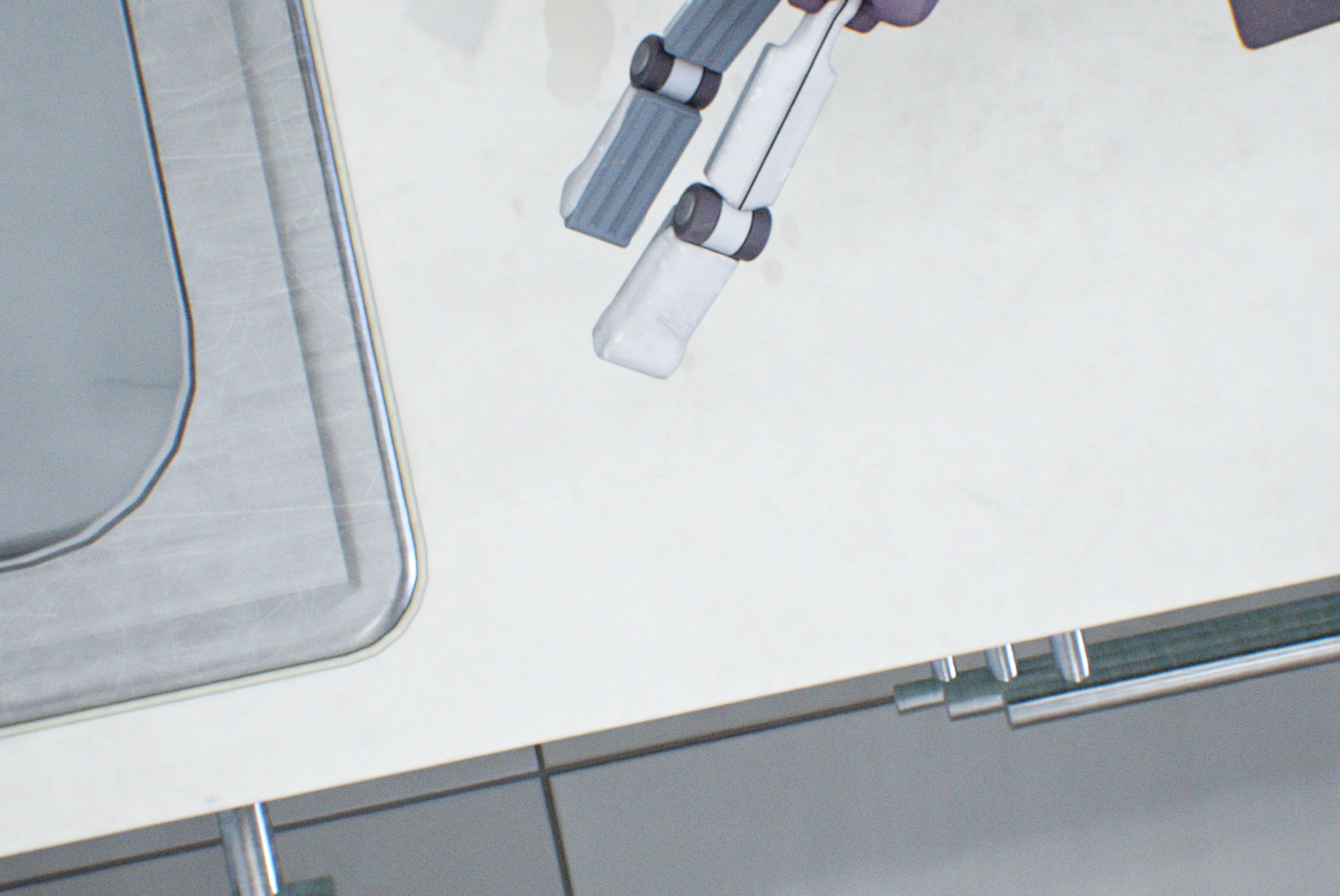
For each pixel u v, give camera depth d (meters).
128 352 1.219
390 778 1.859
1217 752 1.864
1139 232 0.973
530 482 0.967
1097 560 0.968
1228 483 0.969
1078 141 0.974
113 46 1.225
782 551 0.967
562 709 0.964
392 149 0.972
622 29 0.975
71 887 1.854
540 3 0.975
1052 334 0.971
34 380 1.218
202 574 0.963
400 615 0.964
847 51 0.975
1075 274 0.972
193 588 0.962
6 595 0.962
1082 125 0.975
